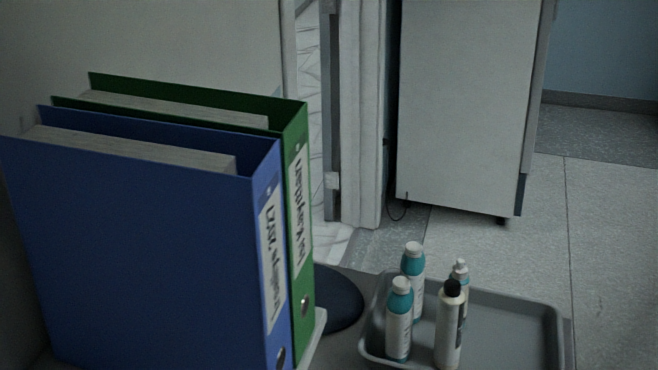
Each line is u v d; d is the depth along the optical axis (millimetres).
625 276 2520
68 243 649
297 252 671
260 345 604
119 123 643
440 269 2622
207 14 1086
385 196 2894
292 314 684
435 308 1291
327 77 2634
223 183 534
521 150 2636
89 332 702
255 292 575
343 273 1404
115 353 700
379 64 2538
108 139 622
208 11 1089
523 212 2930
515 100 2554
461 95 2635
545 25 2388
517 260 2642
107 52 829
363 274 1397
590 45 3643
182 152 590
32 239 669
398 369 1132
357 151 2724
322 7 2505
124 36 861
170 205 569
